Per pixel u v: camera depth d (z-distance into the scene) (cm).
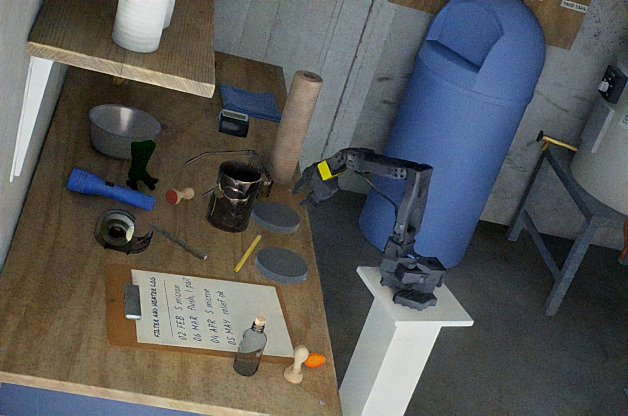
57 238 174.1
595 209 371.9
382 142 420.9
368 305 354.7
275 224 198.0
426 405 313.4
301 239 199.4
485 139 366.0
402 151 377.8
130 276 170.1
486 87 355.2
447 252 390.5
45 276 163.5
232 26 390.5
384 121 416.1
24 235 171.9
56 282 163.0
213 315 167.2
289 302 178.3
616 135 371.3
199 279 175.3
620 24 405.4
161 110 232.7
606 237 457.1
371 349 192.4
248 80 265.3
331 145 417.8
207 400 148.7
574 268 377.4
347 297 355.1
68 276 165.4
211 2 157.1
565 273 378.1
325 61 401.2
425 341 189.8
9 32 103.4
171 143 219.3
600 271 435.5
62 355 147.8
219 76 261.7
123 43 129.4
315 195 193.4
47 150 200.2
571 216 449.4
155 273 172.9
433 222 381.1
